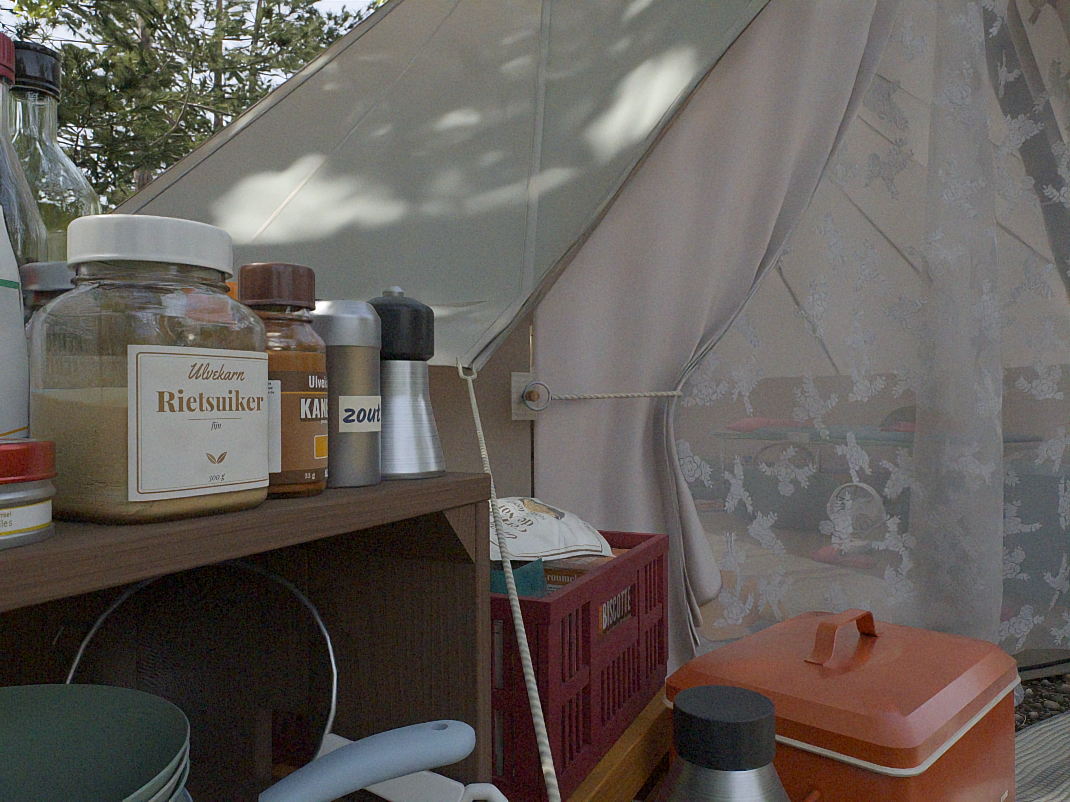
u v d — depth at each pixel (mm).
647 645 761
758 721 453
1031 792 944
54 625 541
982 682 660
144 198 2351
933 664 666
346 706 513
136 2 9510
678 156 1100
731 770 450
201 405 300
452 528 452
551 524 691
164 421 287
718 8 1281
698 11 1338
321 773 378
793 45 1176
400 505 401
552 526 689
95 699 430
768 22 1163
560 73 1595
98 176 6611
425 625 488
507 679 560
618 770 638
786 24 1182
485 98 1656
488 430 1071
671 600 1109
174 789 369
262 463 327
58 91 494
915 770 544
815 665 658
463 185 1372
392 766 382
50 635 538
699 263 1123
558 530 689
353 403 405
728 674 653
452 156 1480
